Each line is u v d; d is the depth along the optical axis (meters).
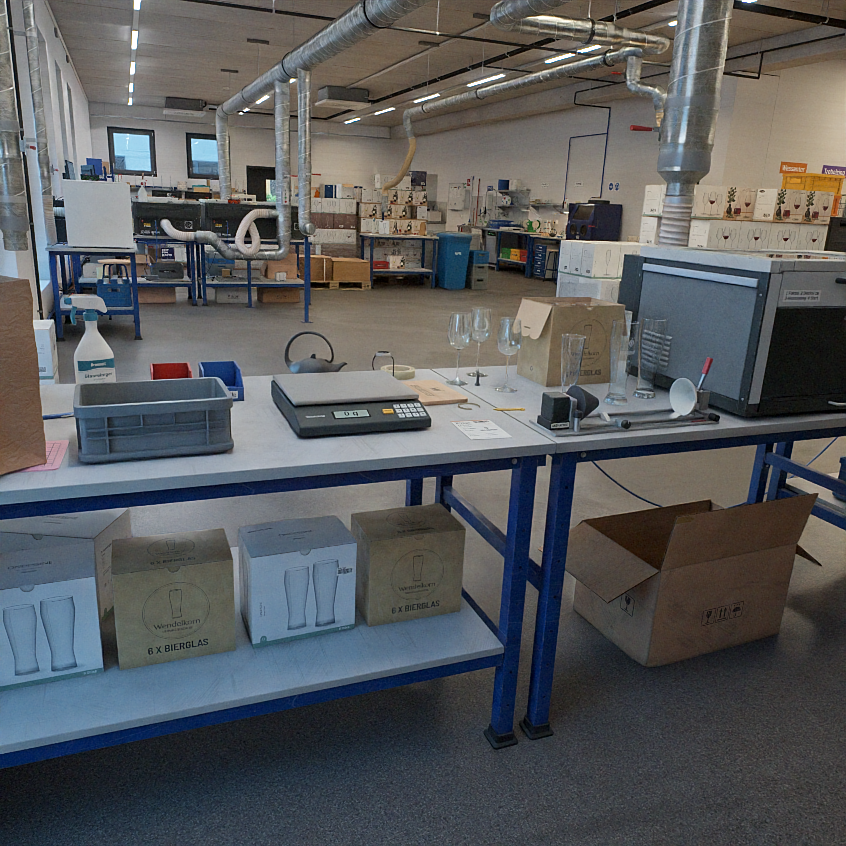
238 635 1.850
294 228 9.476
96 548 1.823
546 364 2.226
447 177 20.192
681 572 2.227
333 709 2.048
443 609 1.983
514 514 1.761
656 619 2.240
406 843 1.630
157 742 1.895
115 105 19.388
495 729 1.941
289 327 8.040
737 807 1.772
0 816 1.651
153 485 1.389
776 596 2.459
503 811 1.729
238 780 1.784
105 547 1.869
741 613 2.407
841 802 1.802
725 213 5.550
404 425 1.726
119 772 1.791
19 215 3.448
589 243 5.361
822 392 2.030
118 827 1.637
